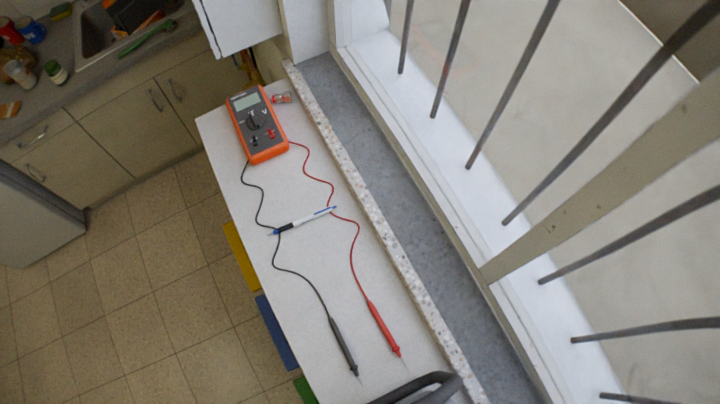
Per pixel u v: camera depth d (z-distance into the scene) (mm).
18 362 1632
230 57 1541
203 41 1391
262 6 726
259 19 753
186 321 1759
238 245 1350
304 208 777
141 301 1788
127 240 1905
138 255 1876
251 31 771
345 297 714
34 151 1307
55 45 1269
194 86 1573
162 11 1450
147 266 1855
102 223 1939
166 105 1575
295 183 797
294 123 849
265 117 811
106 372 1642
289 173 805
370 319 699
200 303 1793
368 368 667
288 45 838
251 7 715
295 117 854
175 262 1866
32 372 1616
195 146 1926
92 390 1602
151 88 1445
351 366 657
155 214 1959
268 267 734
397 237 724
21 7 1274
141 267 1853
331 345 682
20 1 1256
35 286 1792
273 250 746
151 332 1732
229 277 1842
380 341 684
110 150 1596
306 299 712
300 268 734
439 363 668
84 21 1355
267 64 1328
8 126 1123
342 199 784
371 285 722
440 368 665
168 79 1455
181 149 1885
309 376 661
